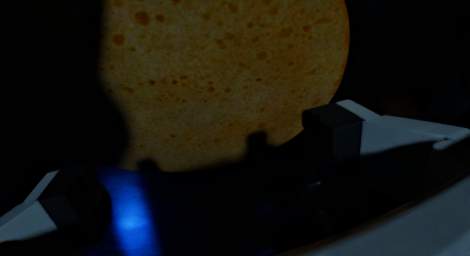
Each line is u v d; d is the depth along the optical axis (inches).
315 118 2.36
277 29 3.84
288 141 7.55
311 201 15.76
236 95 5.07
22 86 3.47
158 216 11.34
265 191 11.31
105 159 5.87
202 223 14.18
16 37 2.72
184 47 3.77
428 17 4.18
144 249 19.13
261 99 5.36
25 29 2.64
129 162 6.29
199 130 5.87
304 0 3.45
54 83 3.62
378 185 2.09
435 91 7.09
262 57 4.33
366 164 2.12
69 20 2.81
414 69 5.74
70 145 5.26
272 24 3.74
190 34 3.58
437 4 3.88
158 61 3.88
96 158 5.74
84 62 3.47
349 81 5.63
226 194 10.45
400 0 3.75
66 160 5.73
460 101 8.44
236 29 3.68
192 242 19.59
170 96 4.62
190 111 5.18
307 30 4.01
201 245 22.01
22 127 4.28
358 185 13.81
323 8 3.66
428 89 6.85
